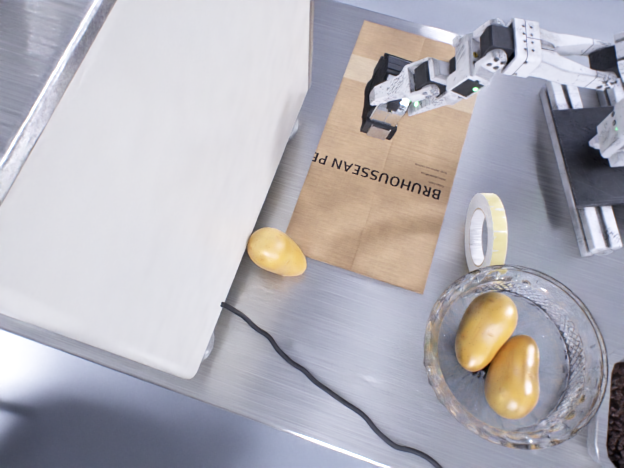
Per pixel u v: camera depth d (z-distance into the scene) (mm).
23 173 229
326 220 807
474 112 874
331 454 1502
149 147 338
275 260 712
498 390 610
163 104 338
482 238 803
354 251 791
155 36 301
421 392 731
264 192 737
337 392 730
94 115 266
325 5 943
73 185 267
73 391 1553
